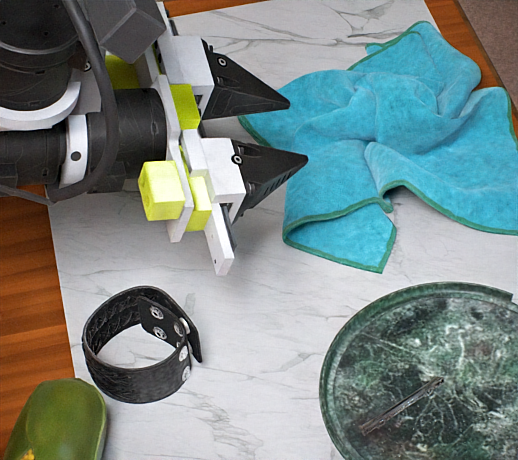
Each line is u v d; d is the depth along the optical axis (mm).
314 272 959
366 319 926
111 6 702
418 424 865
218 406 883
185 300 946
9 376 908
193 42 866
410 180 960
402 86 1004
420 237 978
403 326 921
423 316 926
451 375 890
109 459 857
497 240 973
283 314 934
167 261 972
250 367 904
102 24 702
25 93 739
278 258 970
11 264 978
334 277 955
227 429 870
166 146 817
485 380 886
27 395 896
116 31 694
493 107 1043
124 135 806
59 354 919
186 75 849
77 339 926
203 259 972
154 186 790
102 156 738
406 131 1007
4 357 919
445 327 918
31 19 729
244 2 1179
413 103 996
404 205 1001
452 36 1137
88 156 799
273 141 1038
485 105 1037
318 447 858
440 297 937
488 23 2302
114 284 959
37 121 749
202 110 872
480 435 857
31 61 717
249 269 964
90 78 777
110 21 698
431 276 953
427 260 963
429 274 954
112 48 702
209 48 872
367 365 899
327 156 1012
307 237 979
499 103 1045
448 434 858
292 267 963
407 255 967
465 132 1039
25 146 783
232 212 827
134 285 957
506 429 859
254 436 866
